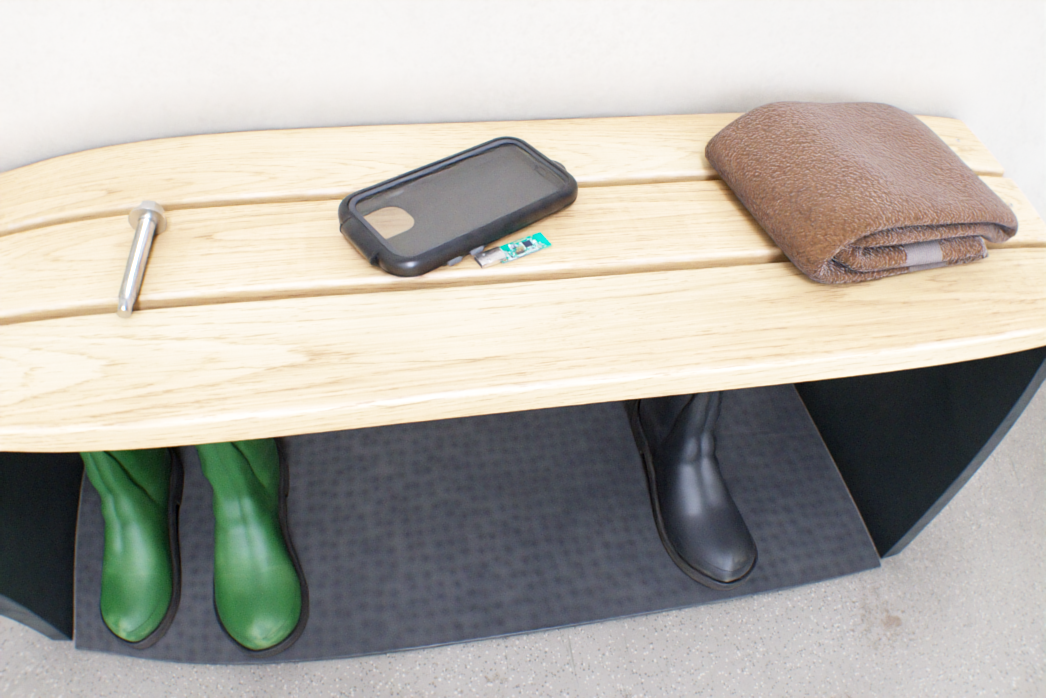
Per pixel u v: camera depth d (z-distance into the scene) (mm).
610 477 849
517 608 732
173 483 770
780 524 819
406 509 803
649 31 567
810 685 688
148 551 683
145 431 364
